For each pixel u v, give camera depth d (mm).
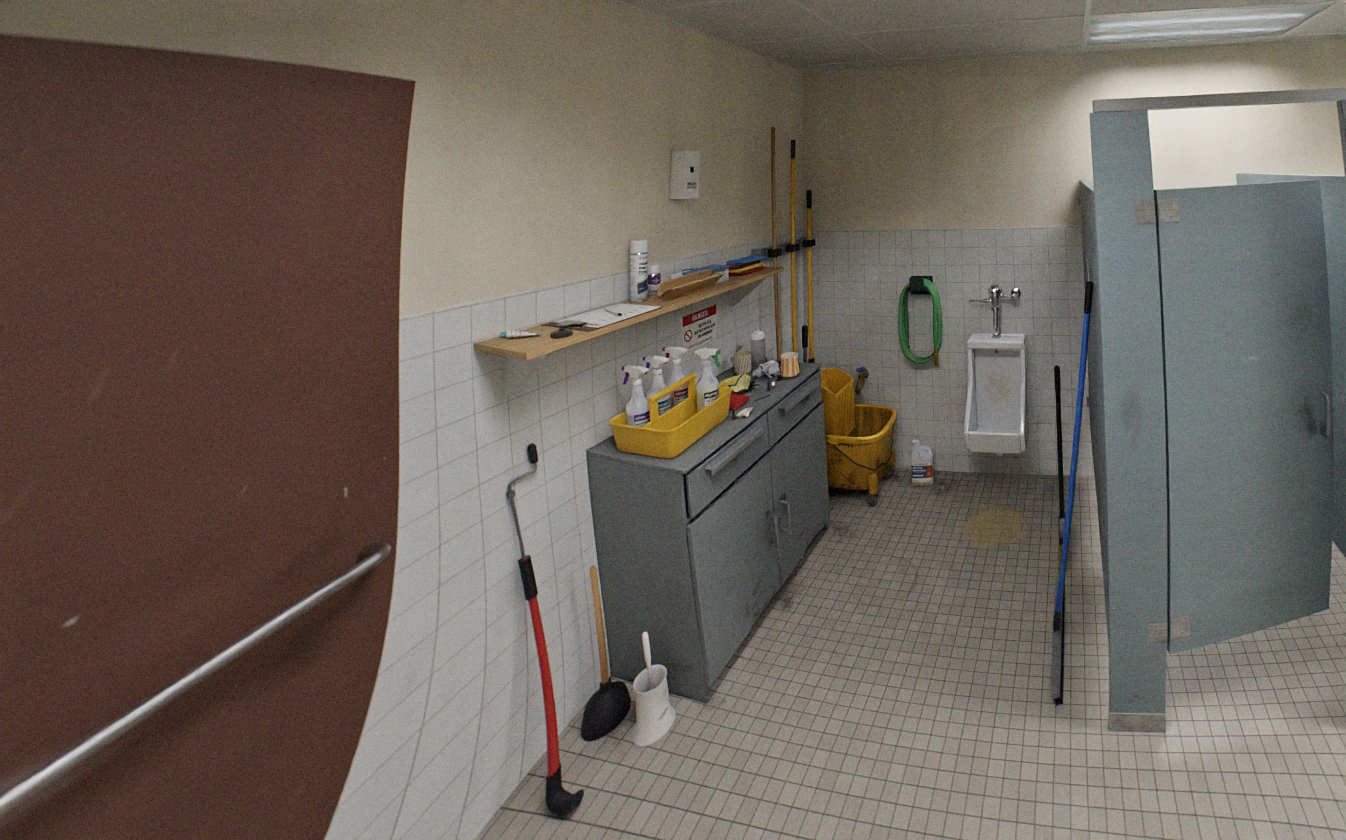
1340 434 1671
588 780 1078
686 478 1431
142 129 598
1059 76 3069
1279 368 1441
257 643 681
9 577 559
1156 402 1381
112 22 654
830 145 3198
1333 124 2820
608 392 1608
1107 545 1357
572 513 1366
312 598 691
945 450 2842
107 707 607
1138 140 1490
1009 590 1885
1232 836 961
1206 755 1140
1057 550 2122
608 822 1007
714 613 1407
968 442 2555
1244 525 1357
